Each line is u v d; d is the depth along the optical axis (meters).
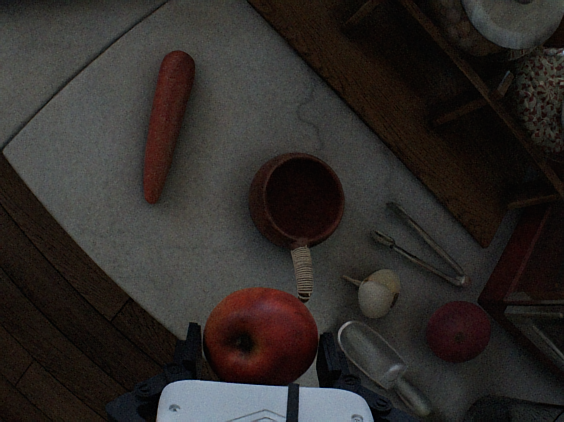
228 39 0.510
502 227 0.653
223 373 0.237
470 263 0.608
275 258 0.479
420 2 0.587
